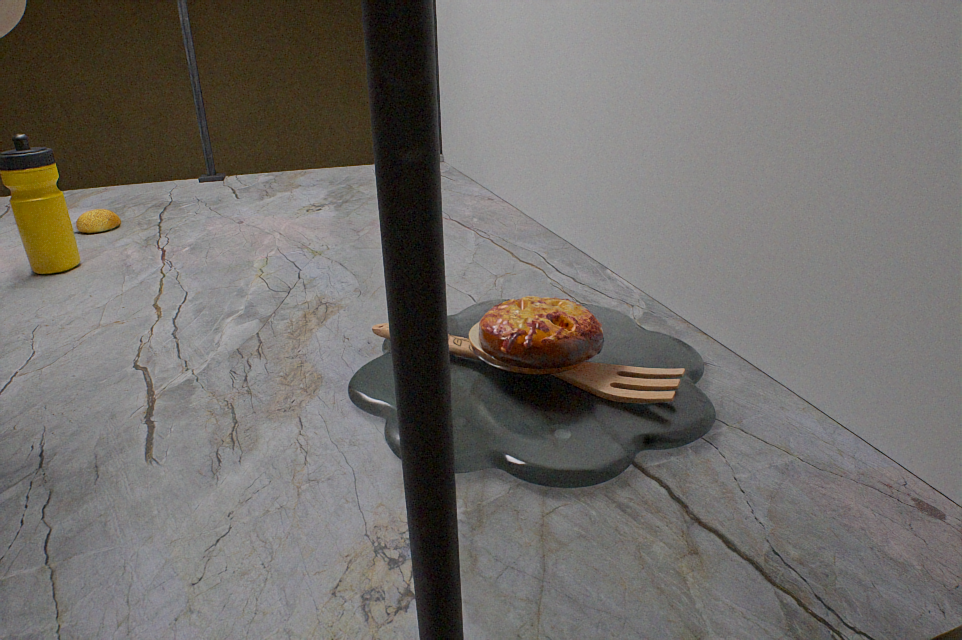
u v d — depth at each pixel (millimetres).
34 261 848
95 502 407
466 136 1431
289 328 671
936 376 391
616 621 316
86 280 836
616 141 761
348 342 635
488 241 963
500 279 802
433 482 199
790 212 499
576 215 906
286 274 838
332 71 3730
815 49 448
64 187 3550
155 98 3511
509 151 1154
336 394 538
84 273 865
